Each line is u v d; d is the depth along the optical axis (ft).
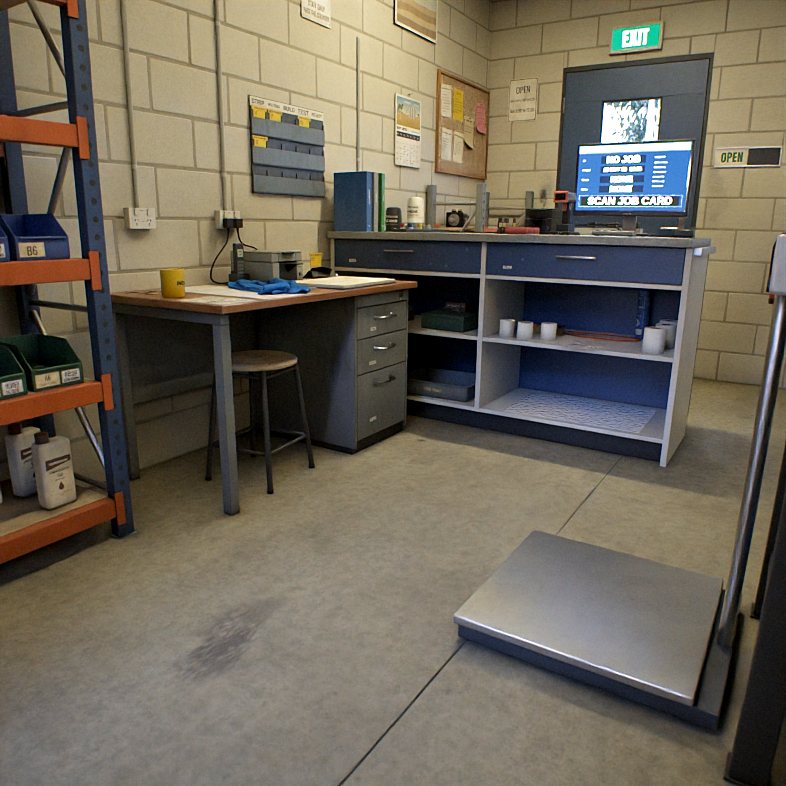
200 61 8.308
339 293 8.067
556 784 3.699
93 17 6.999
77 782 3.651
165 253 8.327
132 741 3.972
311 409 9.399
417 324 11.168
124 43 7.333
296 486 8.035
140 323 7.925
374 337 9.098
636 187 9.377
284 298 7.222
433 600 5.591
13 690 4.382
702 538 6.750
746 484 4.395
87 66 5.531
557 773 3.777
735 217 13.194
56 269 5.593
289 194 10.056
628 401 10.579
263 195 9.657
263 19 9.107
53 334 7.209
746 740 3.599
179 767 3.785
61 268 5.631
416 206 11.554
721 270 13.555
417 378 11.649
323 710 4.278
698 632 4.743
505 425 10.206
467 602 5.132
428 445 9.616
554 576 5.529
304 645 4.958
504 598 5.192
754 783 3.623
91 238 5.830
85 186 5.700
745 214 13.082
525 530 6.919
